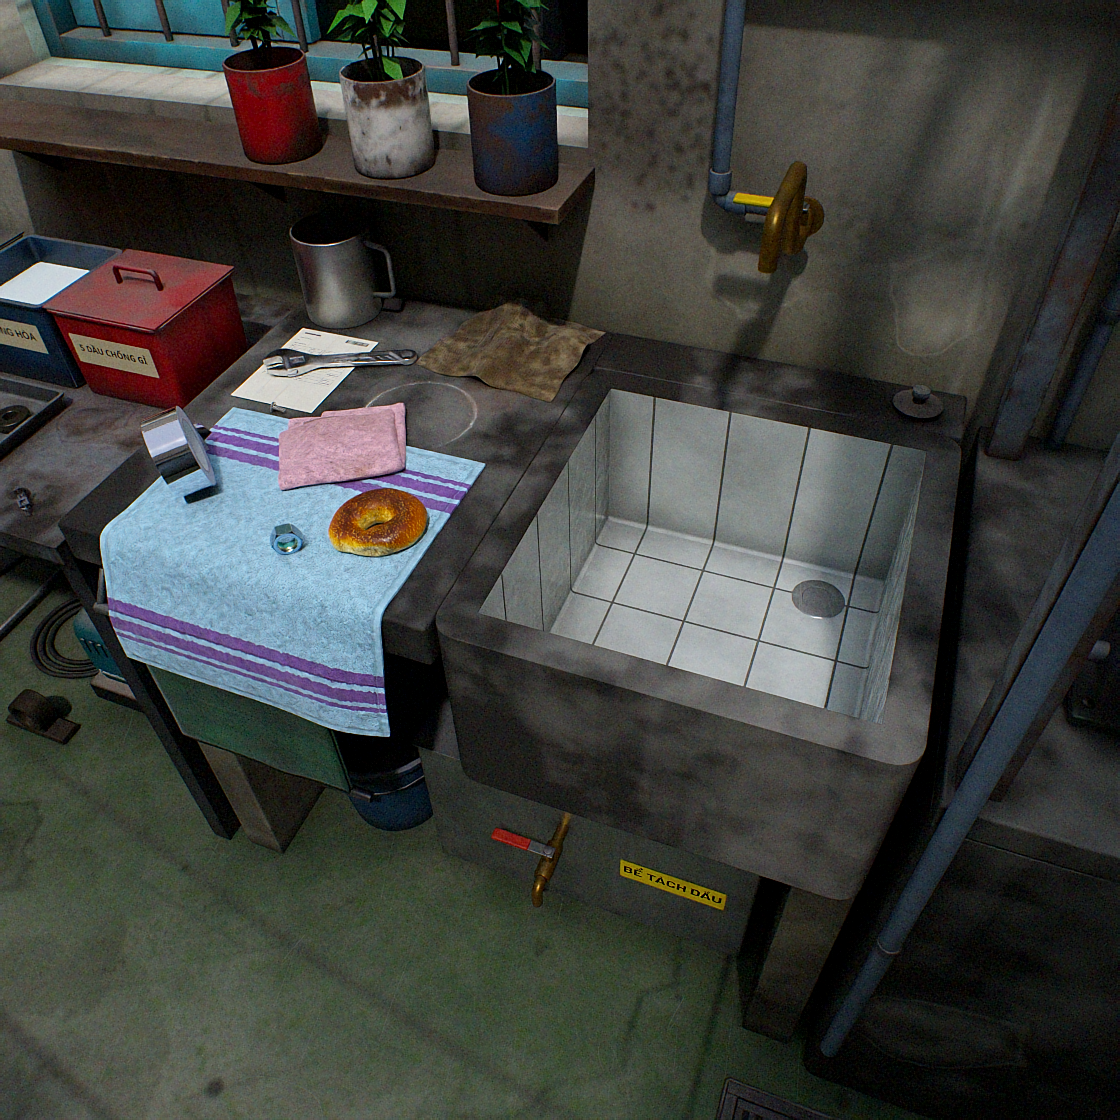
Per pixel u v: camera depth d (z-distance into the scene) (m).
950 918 0.926
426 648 0.944
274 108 1.144
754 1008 1.325
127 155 1.248
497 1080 1.350
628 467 1.292
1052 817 0.799
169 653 1.076
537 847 1.299
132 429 1.261
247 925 1.528
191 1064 1.375
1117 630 0.809
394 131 1.105
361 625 0.944
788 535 1.269
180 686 1.147
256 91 1.127
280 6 1.348
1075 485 1.110
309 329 1.335
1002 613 0.968
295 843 1.632
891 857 1.016
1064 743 0.852
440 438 1.143
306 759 1.154
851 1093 1.323
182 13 1.412
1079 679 0.886
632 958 1.473
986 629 0.953
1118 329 1.059
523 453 1.118
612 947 1.486
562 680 0.893
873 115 1.004
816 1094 1.324
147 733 1.809
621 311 1.289
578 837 1.359
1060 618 0.602
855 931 1.151
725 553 1.313
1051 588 0.658
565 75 1.240
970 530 1.060
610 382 1.220
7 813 1.688
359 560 0.988
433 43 4.868
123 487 1.094
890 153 1.023
